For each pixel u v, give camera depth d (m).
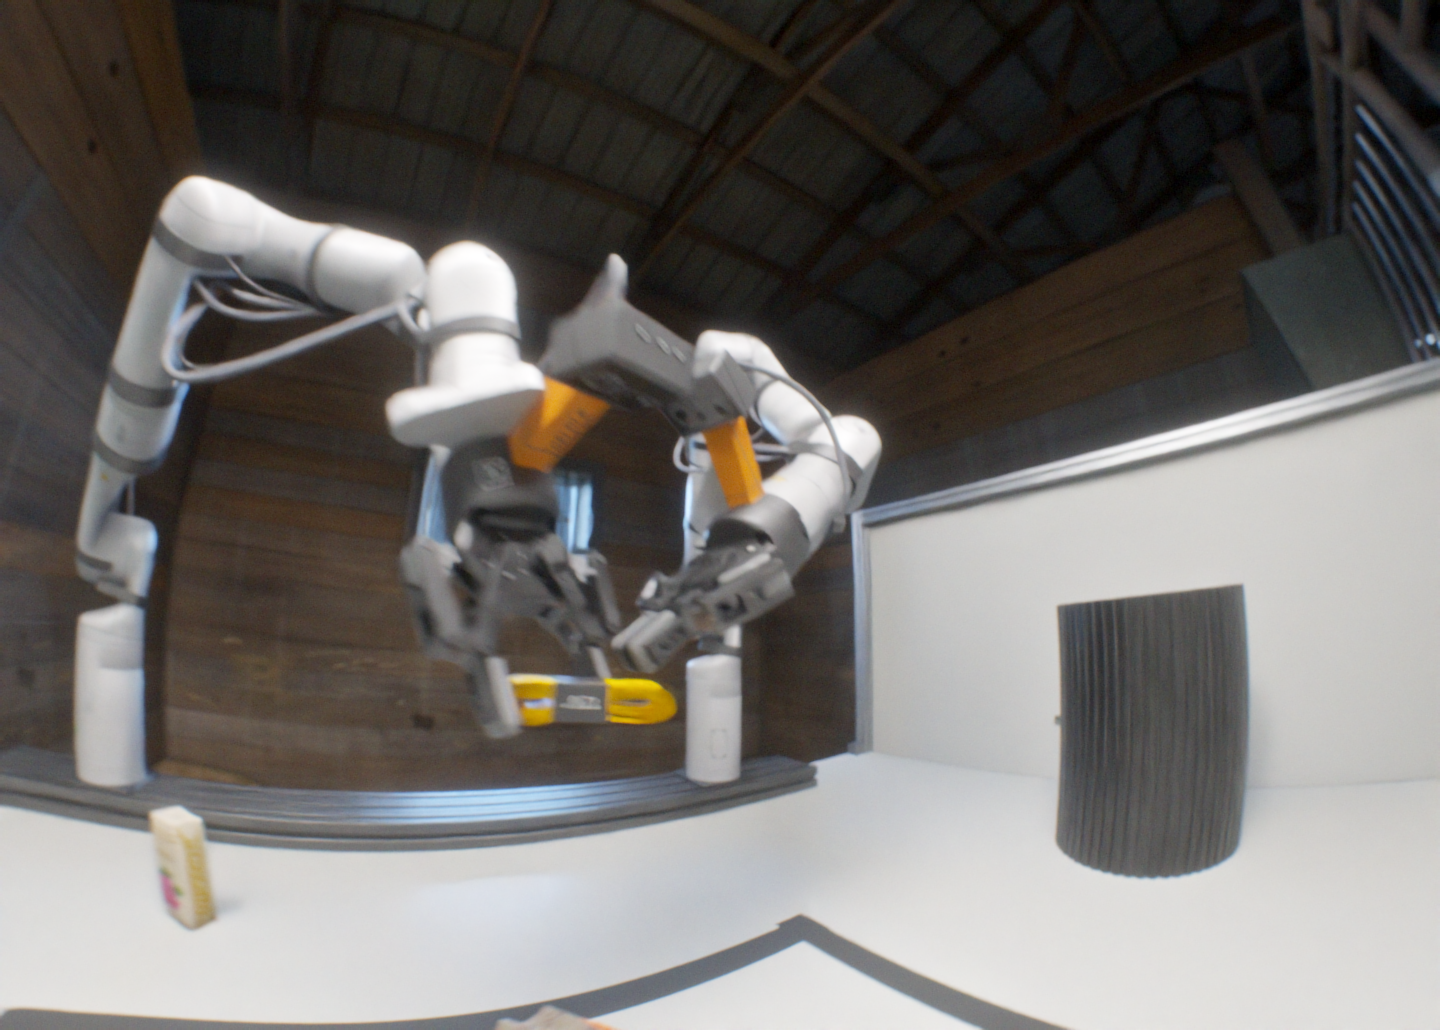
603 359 0.221
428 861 0.453
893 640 1.108
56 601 0.724
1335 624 0.413
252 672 1.739
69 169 0.461
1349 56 0.299
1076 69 2.374
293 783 1.728
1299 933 0.170
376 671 2.117
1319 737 0.396
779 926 0.395
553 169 2.762
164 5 0.473
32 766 0.205
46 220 0.452
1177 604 0.409
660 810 0.676
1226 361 1.378
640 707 0.262
